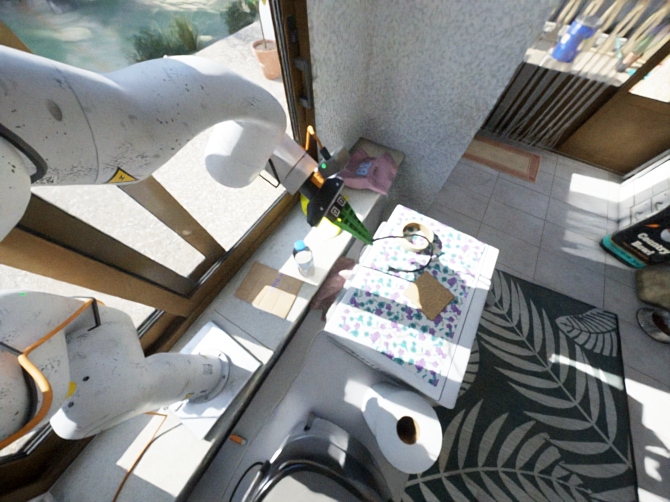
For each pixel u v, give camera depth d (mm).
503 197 2042
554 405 1316
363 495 334
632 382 1381
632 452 1223
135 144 172
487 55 589
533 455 1210
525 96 2162
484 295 552
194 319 608
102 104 153
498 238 1840
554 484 1158
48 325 239
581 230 1892
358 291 547
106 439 497
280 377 691
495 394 1335
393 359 480
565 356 1438
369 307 530
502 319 1537
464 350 494
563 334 1500
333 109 680
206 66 199
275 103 263
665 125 1832
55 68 140
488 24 545
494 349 1449
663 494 1152
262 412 650
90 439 491
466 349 495
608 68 3164
